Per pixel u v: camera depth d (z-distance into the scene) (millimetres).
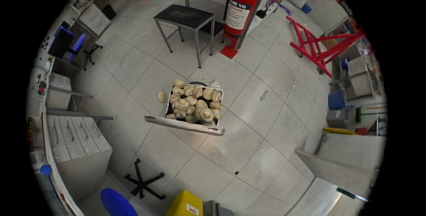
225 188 838
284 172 841
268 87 873
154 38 893
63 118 250
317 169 626
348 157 314
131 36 898
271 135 857
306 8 791
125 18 922
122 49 891
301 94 874
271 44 894
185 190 820
